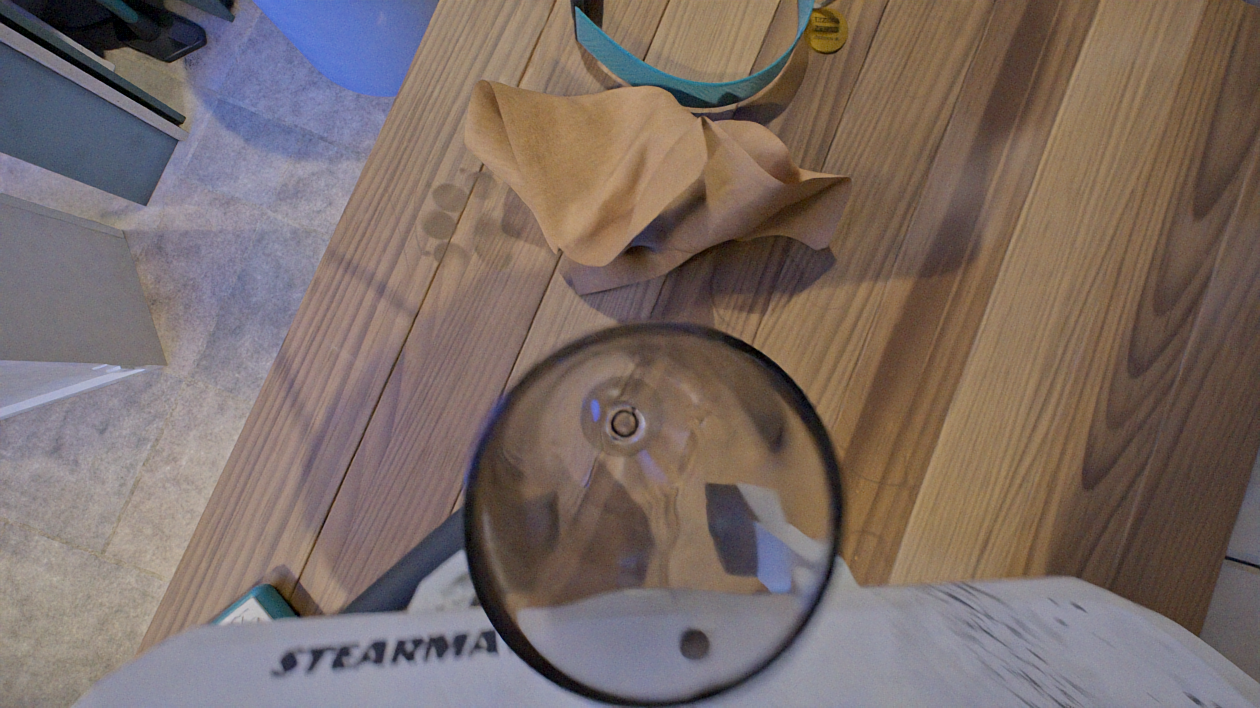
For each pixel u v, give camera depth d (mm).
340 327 272
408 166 278
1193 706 72
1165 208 300
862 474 283
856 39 296
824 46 293
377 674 84
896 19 298
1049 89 300
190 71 1163
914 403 286
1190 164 302
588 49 281
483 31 284
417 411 272
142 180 1111
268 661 88
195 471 1118
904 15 298
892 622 88
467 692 80
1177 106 304
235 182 1155
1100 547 288
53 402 1106
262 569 264
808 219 274
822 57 294
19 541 1093
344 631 93
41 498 1100
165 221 1143
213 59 1167
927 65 297
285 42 1177
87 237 1047
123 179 1074
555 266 280
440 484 270
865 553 280
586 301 280
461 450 272
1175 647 80
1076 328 294
